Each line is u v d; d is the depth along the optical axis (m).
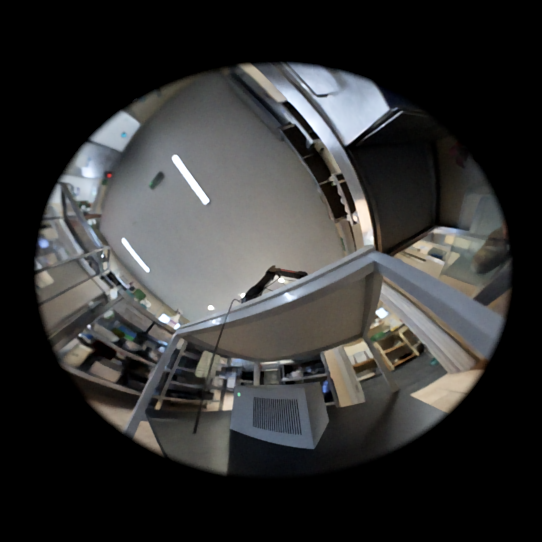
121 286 1.378
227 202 1.237
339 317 0.424
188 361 0.796
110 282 1.034
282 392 0.251
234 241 1.578
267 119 0.410
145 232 1.272
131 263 1.603
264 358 0.870
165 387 0.305
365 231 0.293
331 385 0.562
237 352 0.727
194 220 1.326
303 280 0.295
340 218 1.037
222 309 2.517
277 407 0.192
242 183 1.097
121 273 1.460
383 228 0.279
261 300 0.325
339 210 0.986
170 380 0.383
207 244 1.571
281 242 1.622
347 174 0.190
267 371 1.574
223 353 0.654
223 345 0.615
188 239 1.488
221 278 1.962
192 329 0.405
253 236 1.551
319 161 0.671
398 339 1.460
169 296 2.272
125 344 0.302
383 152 0.114
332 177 0.575
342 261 0.265
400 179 0.158
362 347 1.932
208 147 0.686
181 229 1.375
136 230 1.202
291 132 0.467
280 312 0.295
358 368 1.520
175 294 2.220
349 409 0.188
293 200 1.266
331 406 0.492
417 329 0.470
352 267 0.238
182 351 0.683
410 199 0.192
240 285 2.070
